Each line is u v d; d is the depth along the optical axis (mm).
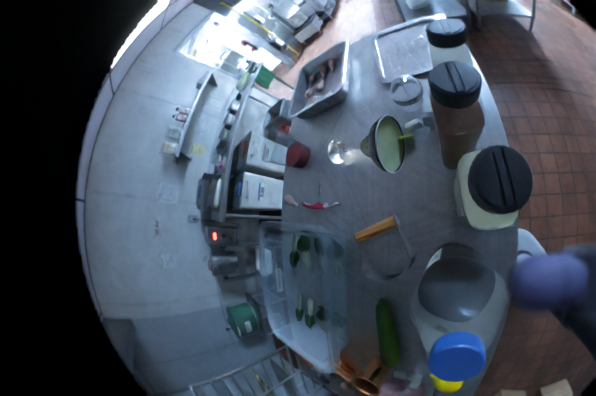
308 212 479
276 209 1734
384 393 272
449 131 163
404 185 339
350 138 422
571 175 559
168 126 816
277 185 1737
